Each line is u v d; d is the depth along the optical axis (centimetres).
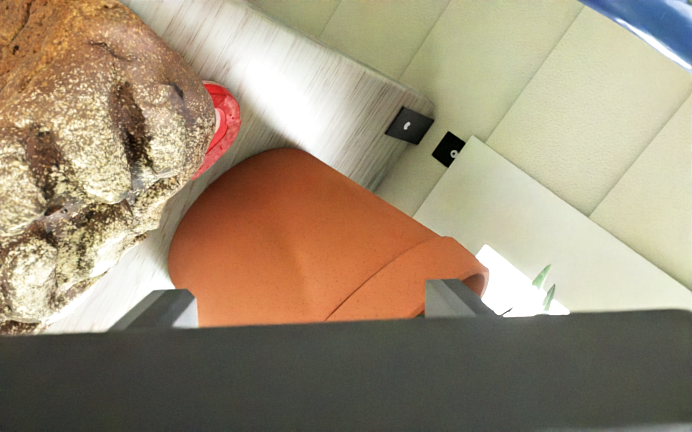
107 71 17.9
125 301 40.5
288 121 40.6
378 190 60.0
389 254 33.7
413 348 5.6
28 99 17.0
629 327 5.9
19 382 5.1
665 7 26.0
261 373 5.1
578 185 50.2
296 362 5.3
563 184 50.8
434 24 57.7
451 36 56.2
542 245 51.1
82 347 5.7
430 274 32.6
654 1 26.0
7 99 17.5
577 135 50.2
